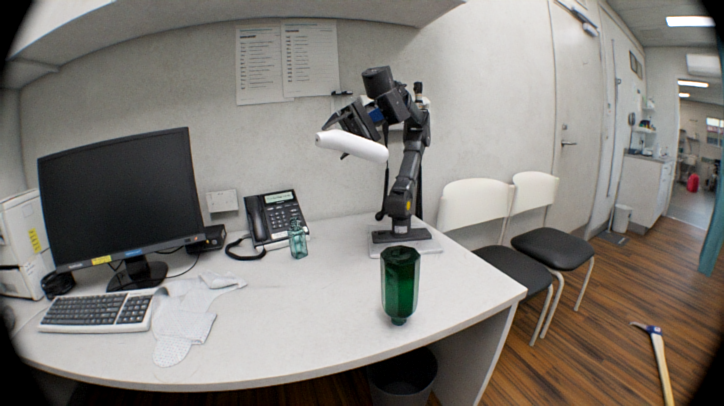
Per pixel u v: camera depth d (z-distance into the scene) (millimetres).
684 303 755
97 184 422
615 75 1602
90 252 402
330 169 948
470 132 1124
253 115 806
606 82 1556
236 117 787
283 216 799
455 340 696
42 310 259
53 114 477
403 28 898
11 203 229
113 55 549
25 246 271
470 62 1036
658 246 1505
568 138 1448
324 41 816
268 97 806
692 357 399
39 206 354
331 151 932
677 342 556
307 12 726
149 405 616
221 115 767
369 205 1038
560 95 1296
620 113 1778
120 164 462
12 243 221
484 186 1166
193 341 350
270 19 734
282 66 791
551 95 1284
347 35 839
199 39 667
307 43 798
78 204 386
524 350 978
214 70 718
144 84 633
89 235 404
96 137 597
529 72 1178
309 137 892
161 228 532
